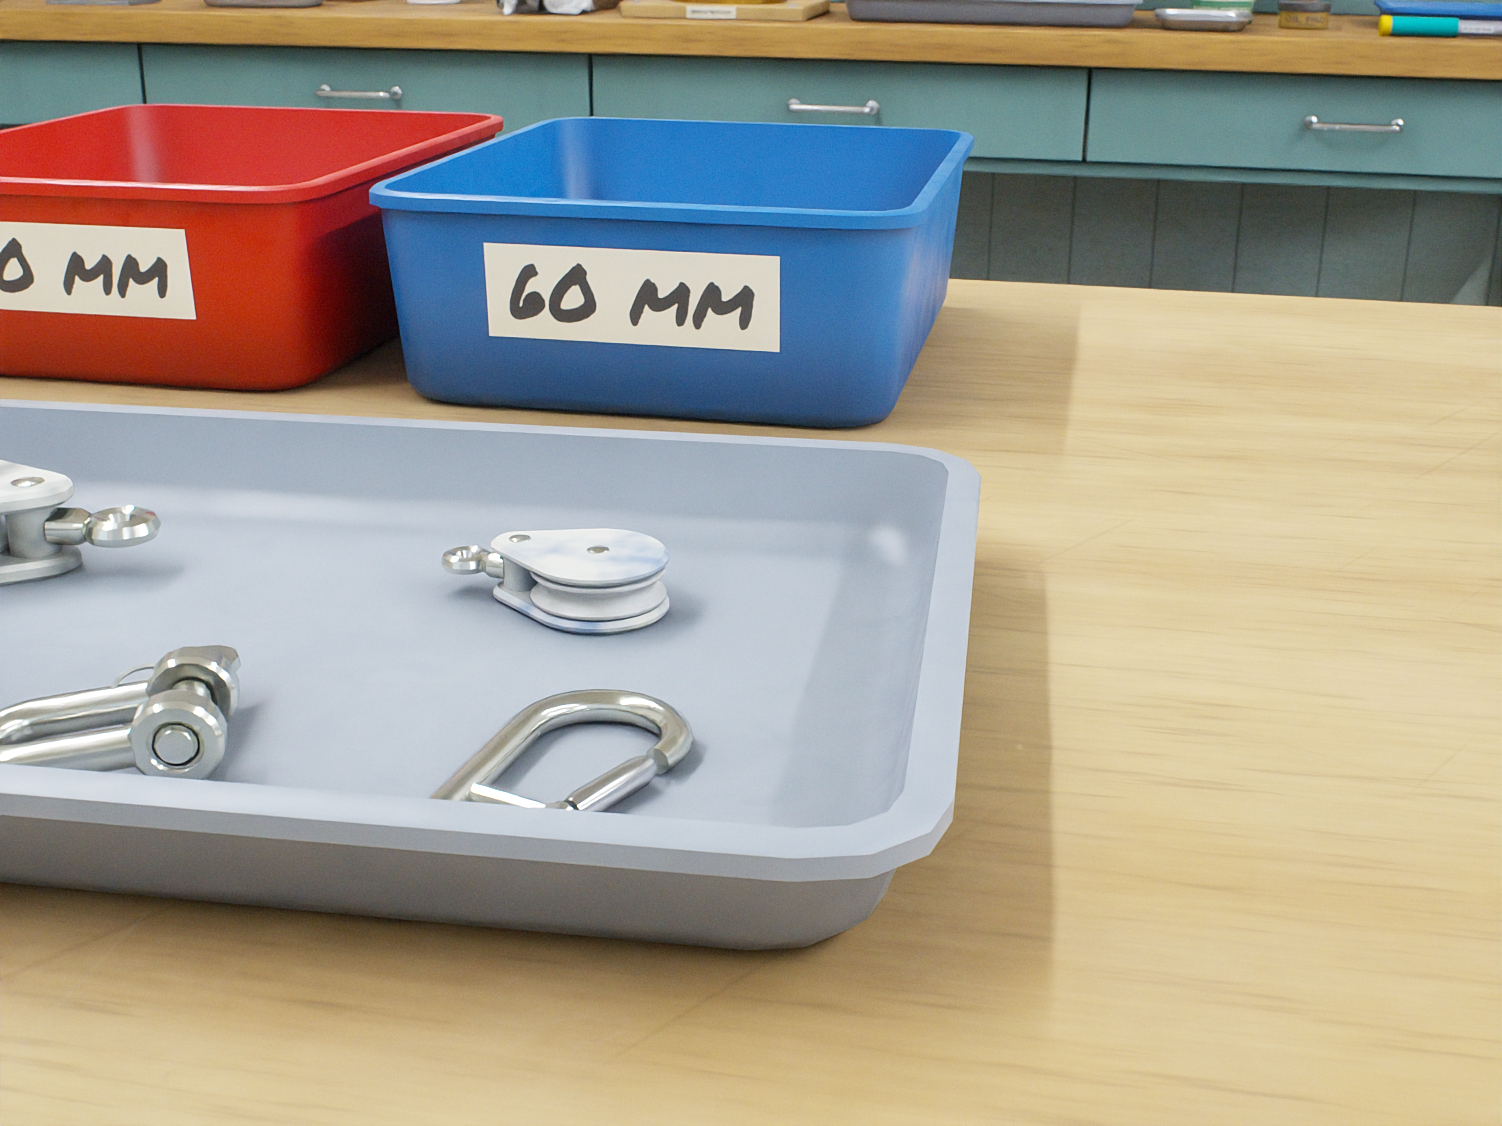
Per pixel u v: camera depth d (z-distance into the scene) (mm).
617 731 458
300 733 455
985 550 599
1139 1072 333
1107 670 507
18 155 908
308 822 351
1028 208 3021
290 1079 328
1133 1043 341
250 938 373
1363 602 558
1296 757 456
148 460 619
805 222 690
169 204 743
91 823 369
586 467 598
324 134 999
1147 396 786
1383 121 2371
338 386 789
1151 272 3017
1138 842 414
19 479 554
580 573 511
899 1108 322
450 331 741
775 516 591
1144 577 576
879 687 482
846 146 946
